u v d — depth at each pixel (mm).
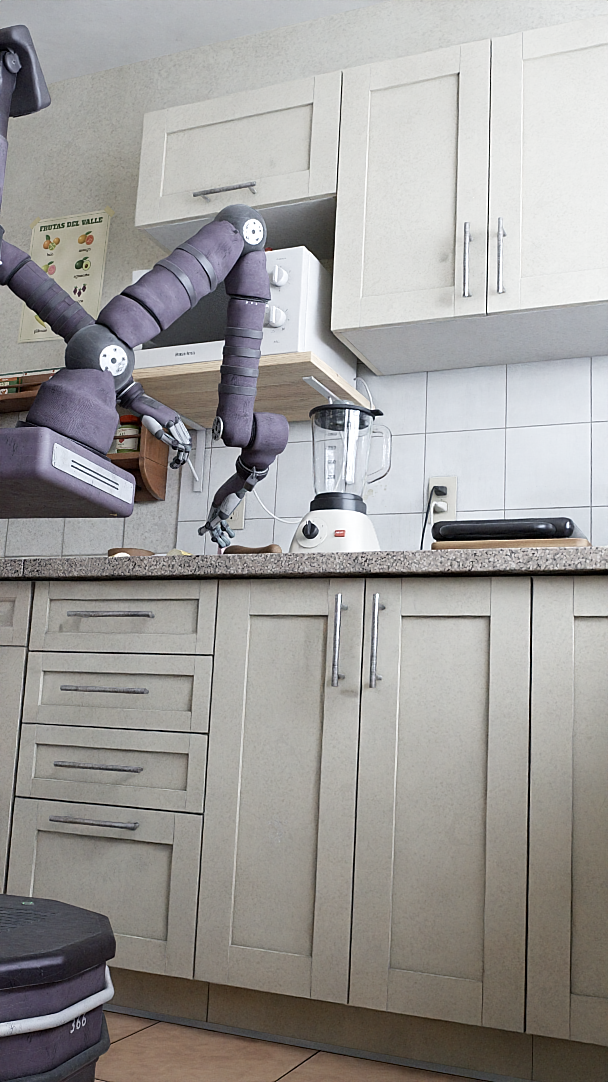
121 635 2114
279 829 1912
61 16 2958
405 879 1803
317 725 1919
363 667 1895
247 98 2548
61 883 2074
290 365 2273
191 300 1781
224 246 1791
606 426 2375
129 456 2746
